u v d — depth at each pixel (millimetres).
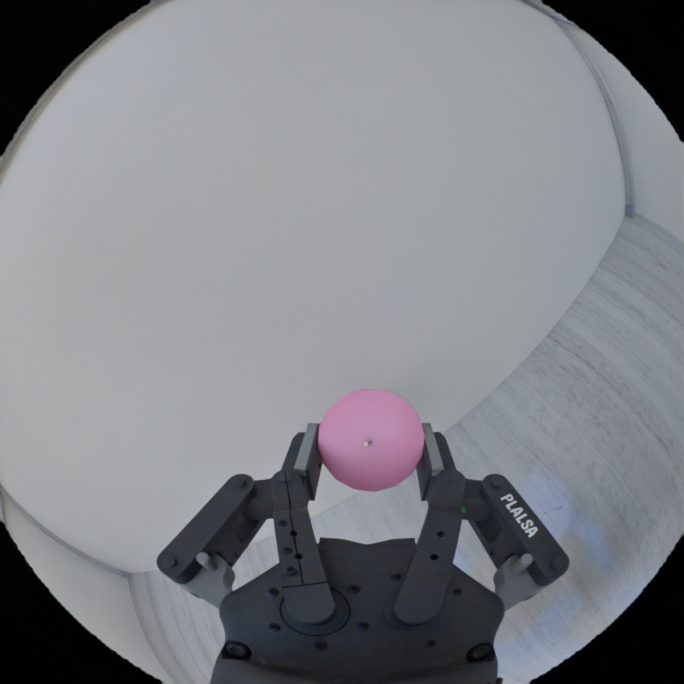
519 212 194
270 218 134
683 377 113
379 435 115
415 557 56
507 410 305
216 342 158
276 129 107
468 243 191
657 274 213
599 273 318
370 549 65
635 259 266
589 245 279
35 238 62
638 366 199
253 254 141
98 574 231
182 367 156
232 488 88
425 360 240
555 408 264
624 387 205
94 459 155
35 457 110
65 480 145
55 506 147
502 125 141
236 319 156
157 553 293
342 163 130
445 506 78
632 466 139
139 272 117
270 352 177
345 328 189
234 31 55
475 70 106
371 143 128
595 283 316
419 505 286
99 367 128
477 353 269
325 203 140
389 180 145
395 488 318
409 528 271
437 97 119
